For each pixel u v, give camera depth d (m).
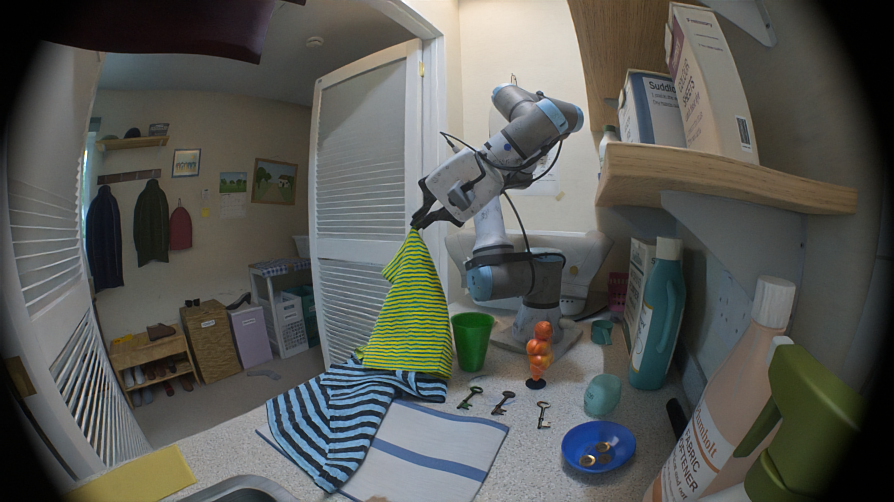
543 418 0.386
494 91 0.496
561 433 0.350
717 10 0.087
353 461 0.285
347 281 1.424
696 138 0.170
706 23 0.083
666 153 0.123
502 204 1.233
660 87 0.227
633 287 0.599
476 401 0.460
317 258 1.517
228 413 1.317
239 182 2.151
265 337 2.136
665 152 0.123
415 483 0.267
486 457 0.312
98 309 0.794
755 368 0.087
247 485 0.200
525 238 0.623
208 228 1.910
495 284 0.585
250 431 0.314
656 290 0.396
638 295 0.538
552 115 0.399
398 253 0.576
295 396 0.425
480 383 0.518
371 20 1.330
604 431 0.316
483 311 0.925
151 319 1.335
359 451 0.307
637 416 0.340
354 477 0.270
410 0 0.813
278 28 1.156
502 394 0.470
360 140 1.300
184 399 1.242
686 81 0.151
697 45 0.099
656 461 0.224
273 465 0.259
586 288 0.762
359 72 1.244
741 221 0.139
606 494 0.205
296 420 0.358
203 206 1.842
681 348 0.440
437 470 0.290
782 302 0.077
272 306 2.160
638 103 0.252
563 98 1.039
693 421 0.148
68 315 0.185
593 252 0.741
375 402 0.405
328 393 0.448
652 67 0.396
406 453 0.326
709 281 0.366
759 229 0.126
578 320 0.788
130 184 1.090
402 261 0.547
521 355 0.621
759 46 0.080
